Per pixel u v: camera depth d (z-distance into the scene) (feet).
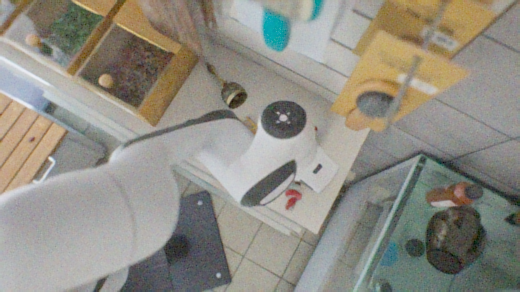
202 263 5.428
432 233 2.440
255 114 2.812
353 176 4.666
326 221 5.636
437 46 1.227
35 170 4.257
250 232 5.580
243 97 2.801
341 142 2.774
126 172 1.181
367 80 1.293
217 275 5.363
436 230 2.423
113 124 3.958
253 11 1.291
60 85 2.837
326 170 2.080
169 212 1.225
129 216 1.088
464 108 2.101
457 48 1.187
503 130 2.096
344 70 2.286
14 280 0.881
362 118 1.534
